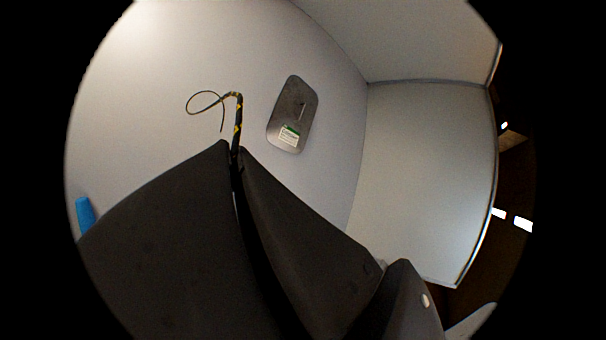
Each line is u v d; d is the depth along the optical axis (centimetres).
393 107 69.9
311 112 45.8
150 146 16.5
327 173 60.3
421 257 48.3
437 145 50.1
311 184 53.8
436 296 80.8
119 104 7.9
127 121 10.9
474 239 25.0
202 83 21.7
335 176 65.7
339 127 61.6
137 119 12.8
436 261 40.3
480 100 22.6
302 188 50.6
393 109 70.0
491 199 20.4
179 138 21.2
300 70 40.0
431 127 52.3
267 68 31.9
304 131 44.9
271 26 27.6
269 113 36.0
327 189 62.6
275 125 37.0
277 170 41.5
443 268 35.2
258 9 22.0
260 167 5.4
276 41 30.8
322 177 58.2
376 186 77.4
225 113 27.6
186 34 13.4
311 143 50.0
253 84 30.6
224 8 15.5
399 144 67.9
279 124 37.7
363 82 77.1
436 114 49.0
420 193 56.7
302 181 50.0
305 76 42.1
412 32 25.1
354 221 85.6
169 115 18.4
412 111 60.6
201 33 15.9
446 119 44.4
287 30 31.8
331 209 68.8
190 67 18.2
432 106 50.3
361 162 86.4
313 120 48.7
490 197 21.4
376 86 77.9
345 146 68.2
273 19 26.9
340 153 65.6
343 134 65.1
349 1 22.9
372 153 81.0
